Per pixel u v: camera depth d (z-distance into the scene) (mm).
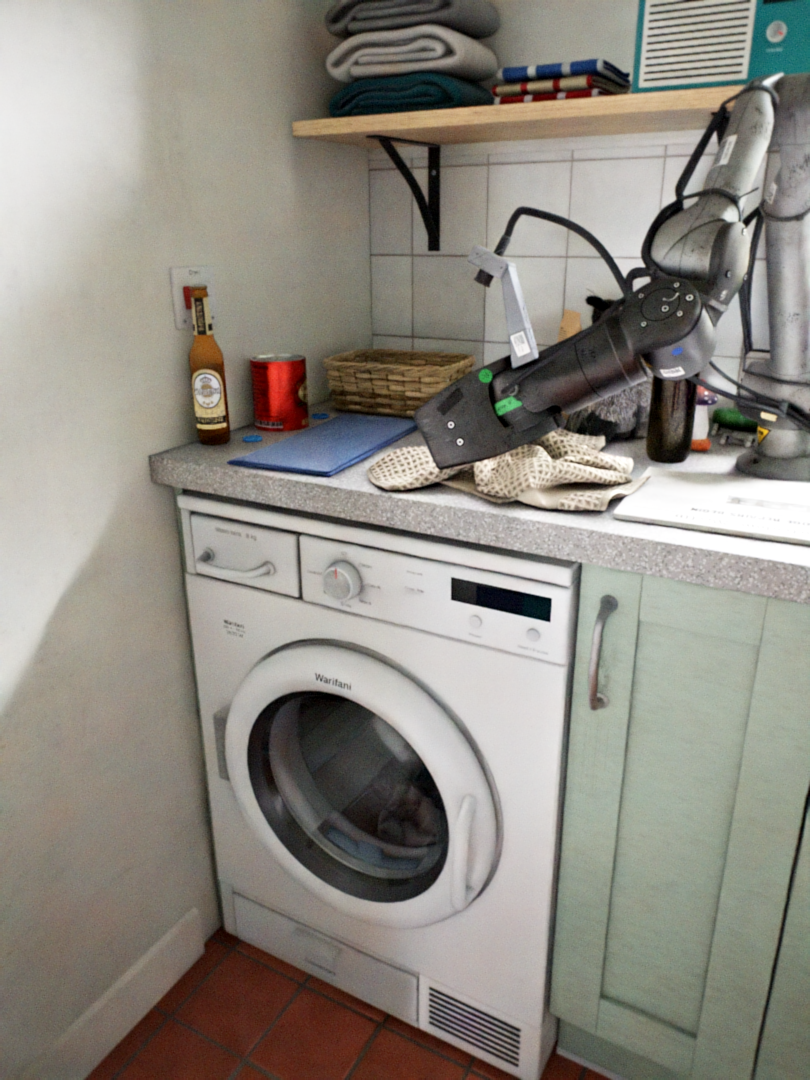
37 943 1152
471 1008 1238
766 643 866
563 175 1377
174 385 1204
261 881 1396
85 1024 1243
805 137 801
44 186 970
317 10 1343
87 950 1240
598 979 1121
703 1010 1052
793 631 848
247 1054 1298
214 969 1447
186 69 1126
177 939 1402
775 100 765
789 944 962
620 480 1005
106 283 1069
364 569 1072
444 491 1009
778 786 909
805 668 854
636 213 1340
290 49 1302
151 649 1253
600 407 1211
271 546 1143
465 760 1058
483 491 987
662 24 1073
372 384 1390
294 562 1132
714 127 789
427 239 1531
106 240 1058
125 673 1214
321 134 1285
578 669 987
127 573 1185
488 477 1003
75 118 990
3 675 1032
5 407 973
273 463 1106
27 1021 1160
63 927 1190
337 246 1499
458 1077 1257
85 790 1183
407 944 1264
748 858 954
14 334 967
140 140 1079
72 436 1063
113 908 1274
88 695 1159
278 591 1164
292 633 1178
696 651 915
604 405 1202
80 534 1100
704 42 1057
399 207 1539
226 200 1234
